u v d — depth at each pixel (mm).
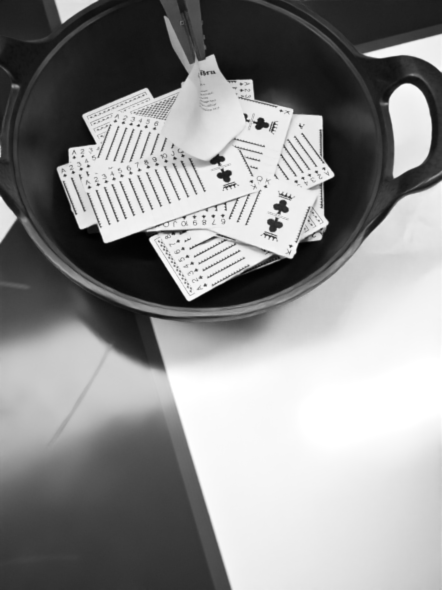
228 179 451
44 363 448
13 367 447
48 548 410
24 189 411
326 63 463
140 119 474
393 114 521
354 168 458
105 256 458
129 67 494
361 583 408
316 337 459
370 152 437
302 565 411
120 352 452
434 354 458
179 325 460
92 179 451
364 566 411
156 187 448
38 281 468
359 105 448
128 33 477
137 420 437
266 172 455
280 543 415
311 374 451
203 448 433
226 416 440
